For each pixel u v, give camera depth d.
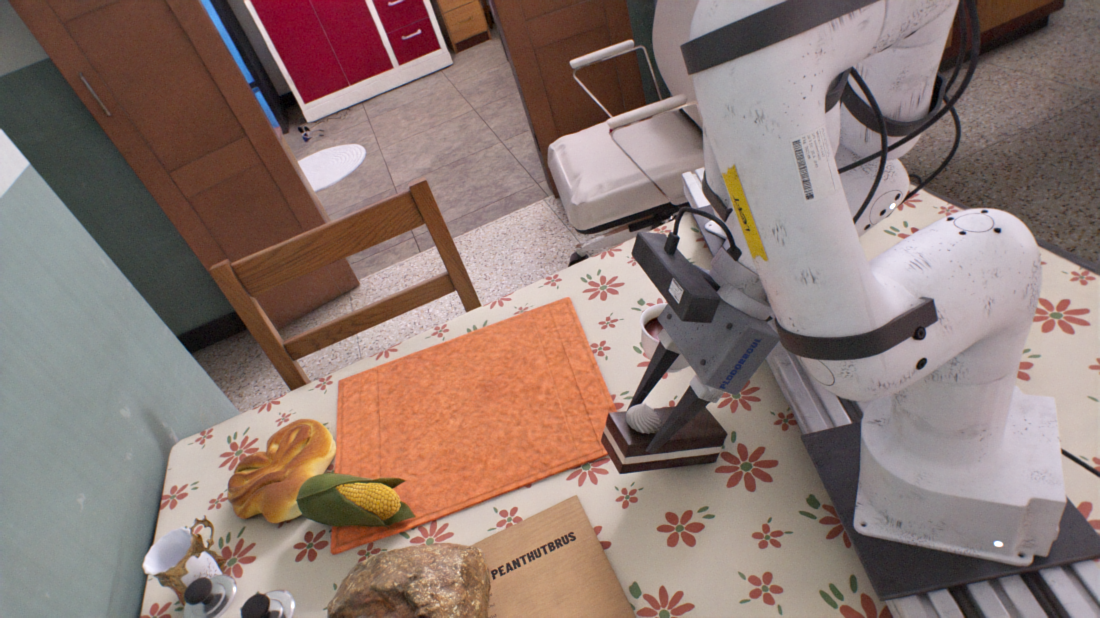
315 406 1.018
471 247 2.781
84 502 0.826
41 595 0.700
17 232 0.936
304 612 0.744
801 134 0.346
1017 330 0.438
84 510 0.820
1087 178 2.038
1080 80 2.441
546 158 2.753
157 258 2.533
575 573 0.681
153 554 0.779
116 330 1.076
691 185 1.113
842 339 0.387
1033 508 0.500
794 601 0.604
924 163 2.330
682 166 1.881
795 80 0.338
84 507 0.822
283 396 1.061
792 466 0.708
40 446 0.795
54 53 1.975
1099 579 0.513
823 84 0.350
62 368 0.900
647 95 2.813
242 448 0.992
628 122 1.717
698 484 0.724
